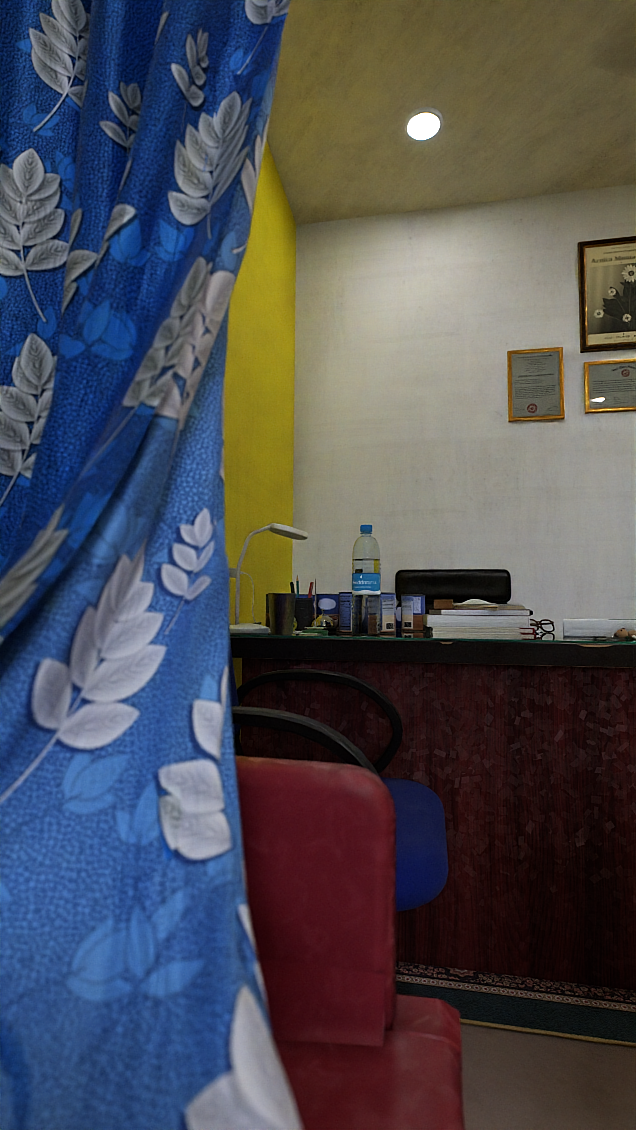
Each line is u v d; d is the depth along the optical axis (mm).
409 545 2675
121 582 444
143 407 448
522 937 1293
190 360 485
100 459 437
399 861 840
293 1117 254
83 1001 315
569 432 2577
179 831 392
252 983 322
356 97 2177
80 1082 272
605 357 2572
